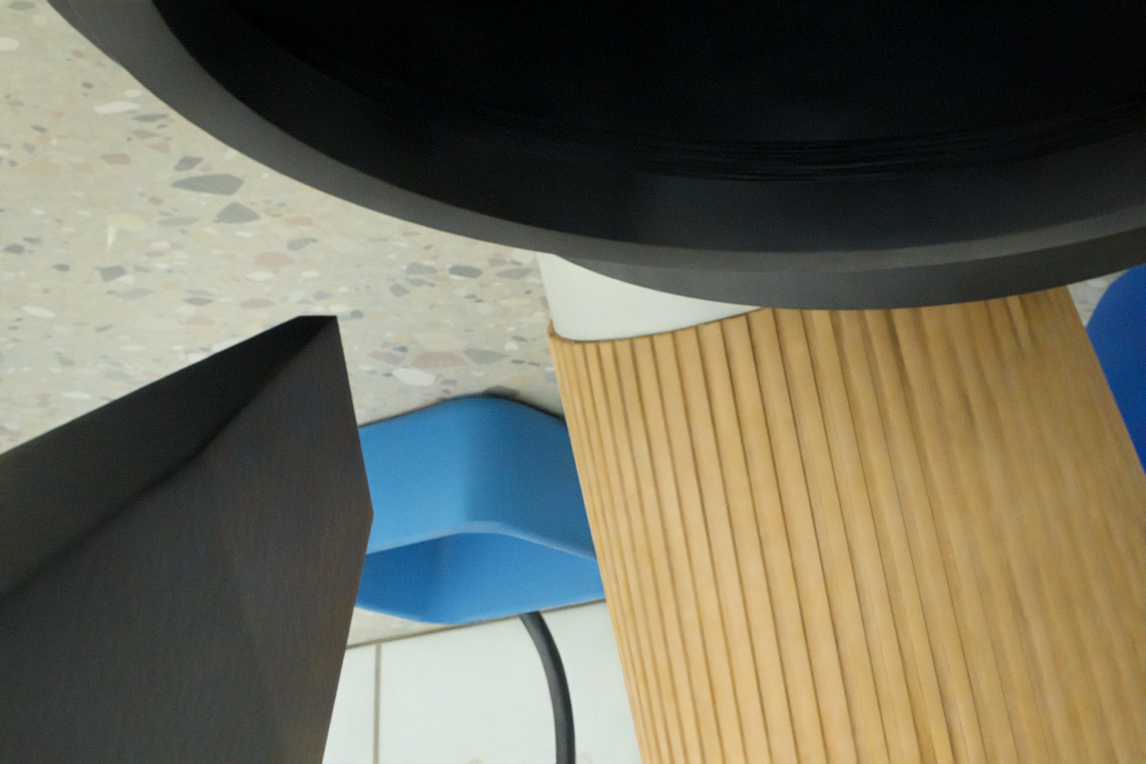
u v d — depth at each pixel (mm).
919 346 249
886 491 253
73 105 296
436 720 717
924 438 252
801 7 149
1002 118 143
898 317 247
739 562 263
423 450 450
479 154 131
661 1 148
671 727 287
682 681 279
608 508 278
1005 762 266
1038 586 262
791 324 246
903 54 147
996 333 254
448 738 711
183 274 371
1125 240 155
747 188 138
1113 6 139
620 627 292
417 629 723
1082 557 266
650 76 147
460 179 130
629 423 265
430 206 129
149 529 51
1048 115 141
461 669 711
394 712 732
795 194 138
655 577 275
